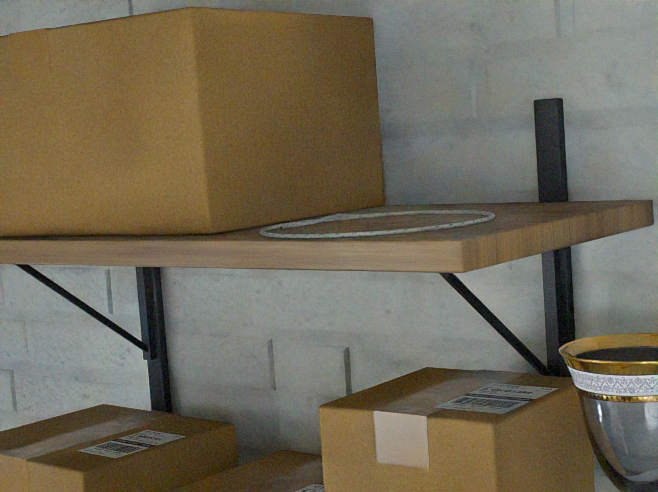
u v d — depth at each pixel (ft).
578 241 3.003
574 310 3.556
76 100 3.408
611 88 3.405
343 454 3.154
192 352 4.566
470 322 3.785
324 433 3.184
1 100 3.589
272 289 4.284
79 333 4.976
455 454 2.944
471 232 2.743
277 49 3.416
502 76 3.613
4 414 5.357
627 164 3.403
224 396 4.504
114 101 3.324
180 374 4.626
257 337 4.365
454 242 2.599
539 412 3.053
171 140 3.220
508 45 3.604
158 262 3.170
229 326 4.446
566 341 3.524
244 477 3.865
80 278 4.901
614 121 3.425
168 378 4.627
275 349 4.319
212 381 4.533
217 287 4.447
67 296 4.285
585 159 3.482
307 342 4.223
